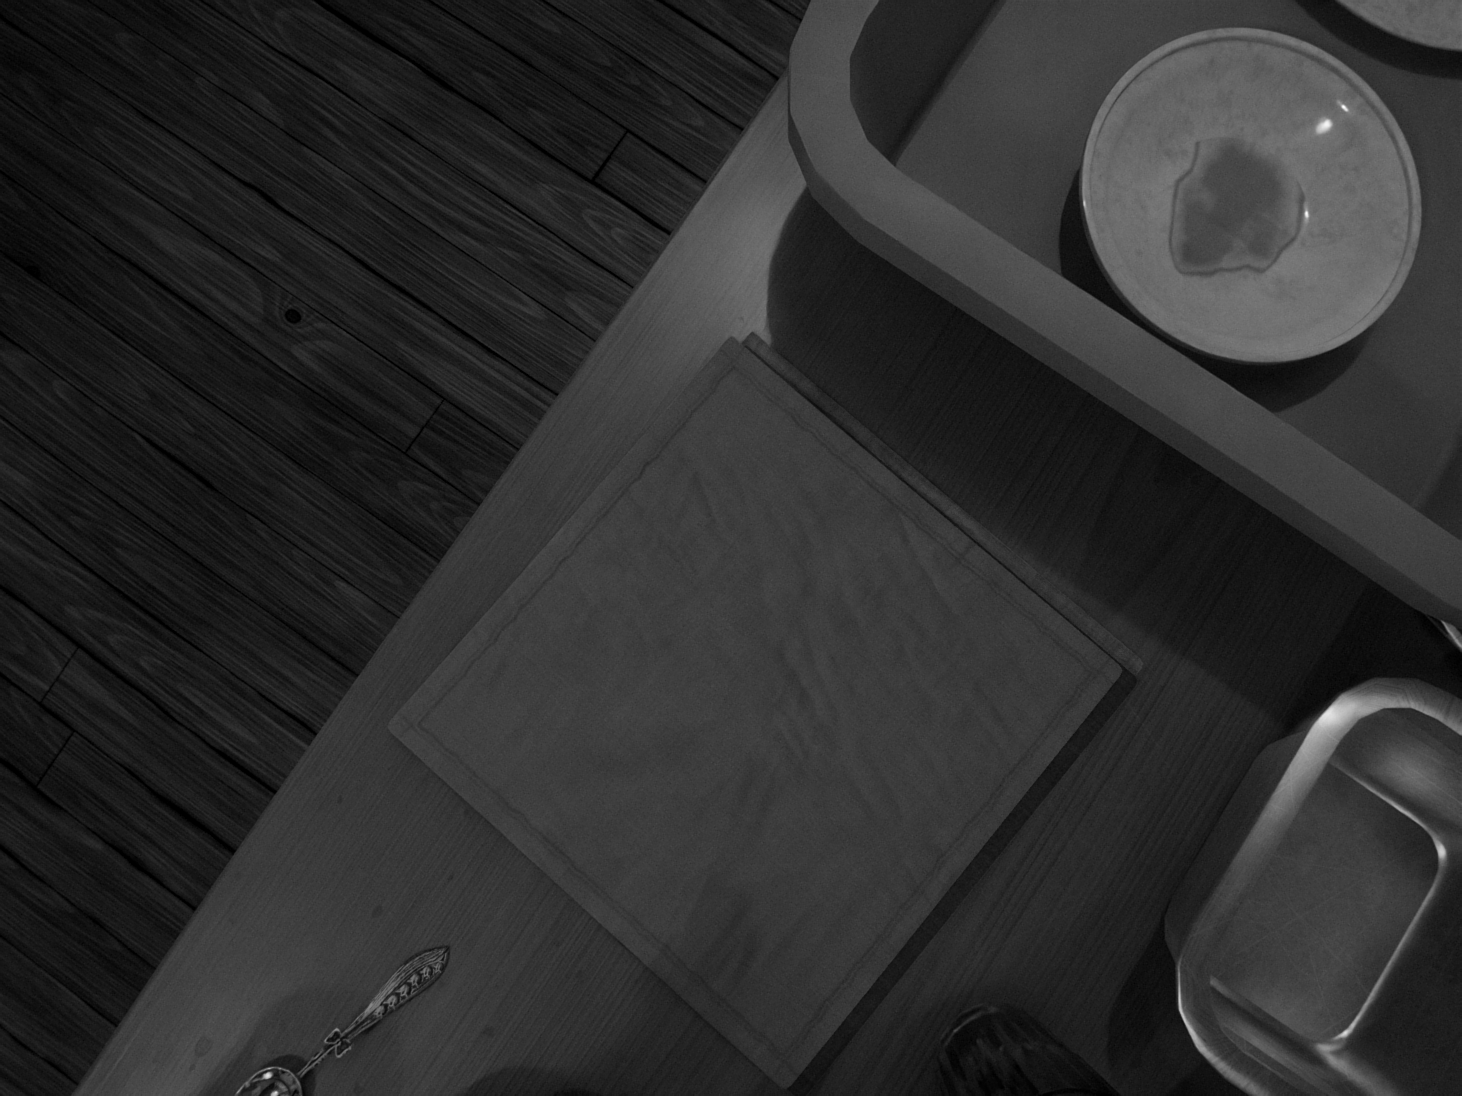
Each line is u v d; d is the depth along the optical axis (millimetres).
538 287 1458
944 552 562
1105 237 544
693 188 1475
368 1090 533
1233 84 565
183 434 1432
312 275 1458
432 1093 533
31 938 1356
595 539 561
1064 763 551
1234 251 568
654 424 569
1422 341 576
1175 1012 540
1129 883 547
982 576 561
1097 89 591
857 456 568
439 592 561
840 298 581
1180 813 551
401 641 558
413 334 1449
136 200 1469
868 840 545
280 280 1457
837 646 556
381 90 1488
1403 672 560
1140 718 556
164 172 1473
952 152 586
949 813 547
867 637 557
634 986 540
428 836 547
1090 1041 538
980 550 562
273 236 1464
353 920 542
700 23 1503
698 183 1476
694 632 556
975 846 545
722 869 543
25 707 1390
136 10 1501
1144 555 566
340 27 1499
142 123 1481
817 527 563
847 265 583
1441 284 580
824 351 577
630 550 560
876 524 564
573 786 547
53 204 1467
